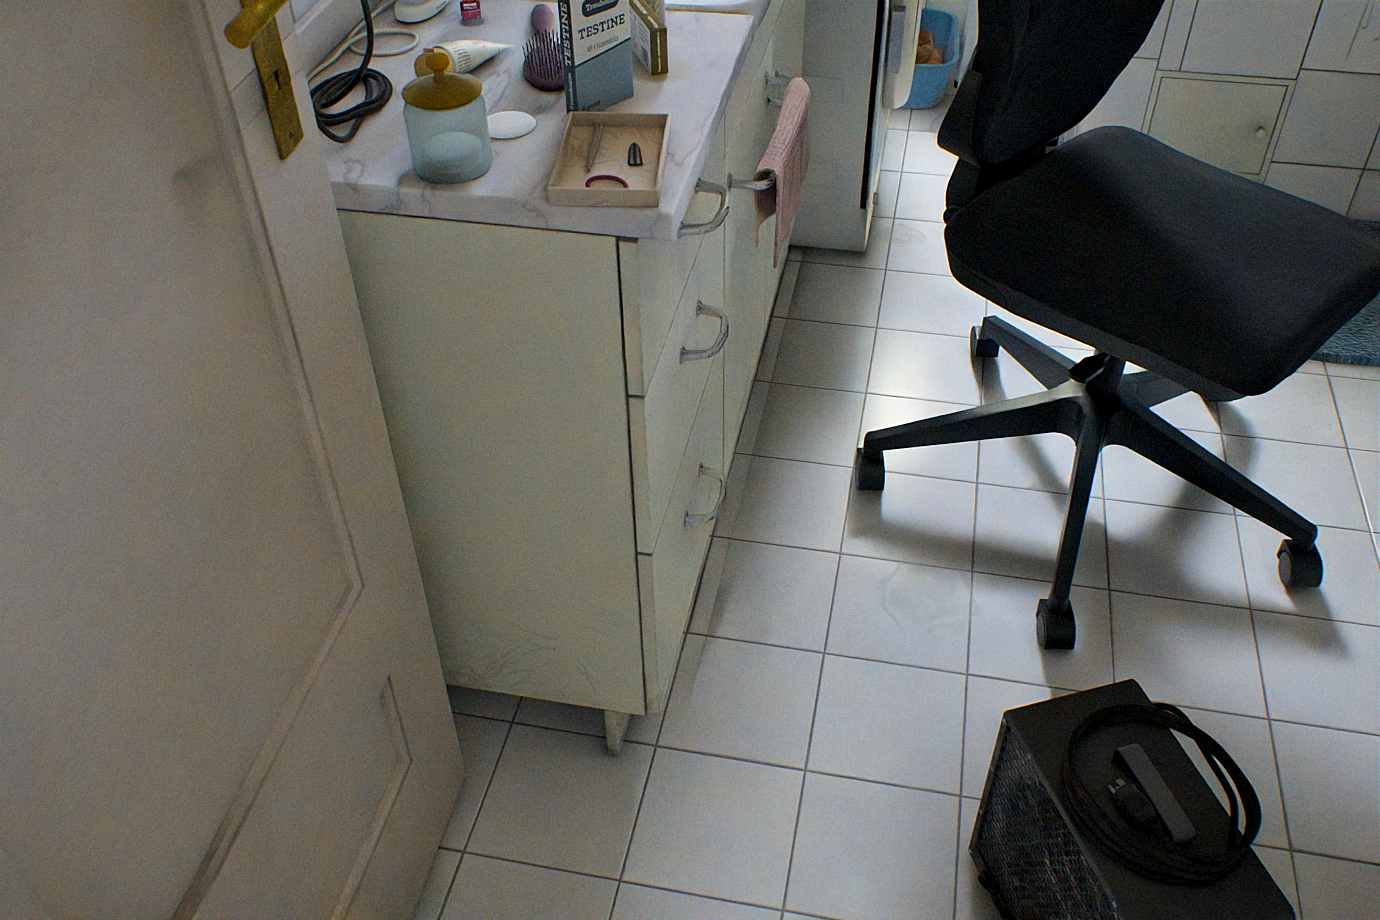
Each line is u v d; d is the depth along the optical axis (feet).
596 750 5.632
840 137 8.020
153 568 2.996
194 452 3.117
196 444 3.122
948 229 5.784
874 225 8.892
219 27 2.931
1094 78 6.034
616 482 4.476
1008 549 6.513
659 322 4.284
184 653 3.177
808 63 7.740
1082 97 6.055
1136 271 5.480
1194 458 6.292
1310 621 6.118
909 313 8.090
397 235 3.955
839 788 5.463
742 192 5.820
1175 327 5.210
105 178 2.651
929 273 8.432
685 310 4.744
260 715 3.626
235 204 3.177
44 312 2.509
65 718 2.724
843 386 7.542
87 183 2.595
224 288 3.170
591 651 5.147
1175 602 6.224
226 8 2.951
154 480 2.958
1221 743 5.601
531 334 4.108
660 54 4.339
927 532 6.616
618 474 4.448
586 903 5.083
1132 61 8.426
